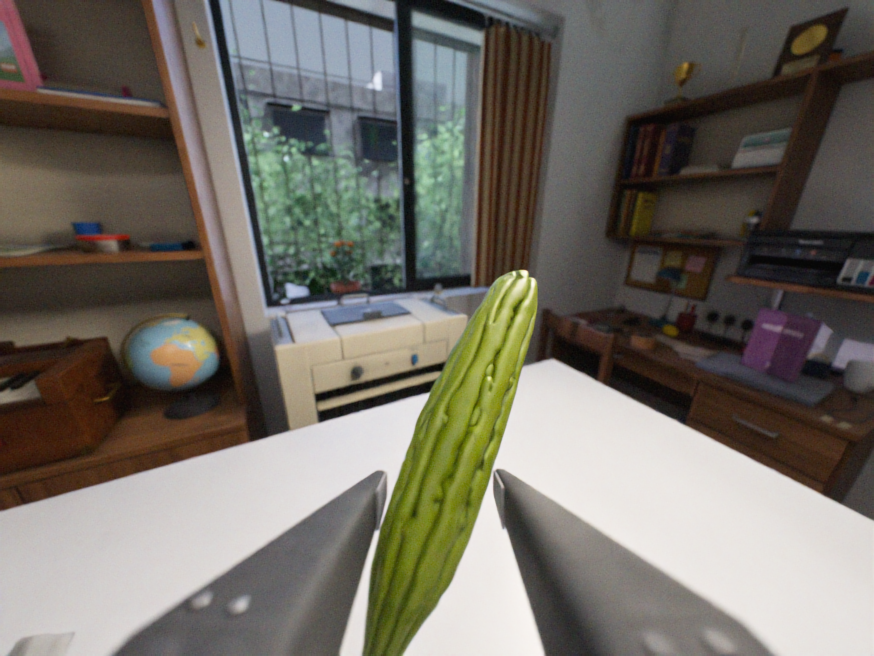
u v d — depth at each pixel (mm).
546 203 1571
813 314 1298
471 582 383
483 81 1287
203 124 913
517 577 389
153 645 50
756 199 1394
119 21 781
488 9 1211
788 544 432
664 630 52
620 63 1515
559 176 1556
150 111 658
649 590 61
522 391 800
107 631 334
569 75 1409
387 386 990
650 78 1630
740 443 1120
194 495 496
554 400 763
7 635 330
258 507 477
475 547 423
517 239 1587
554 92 1420
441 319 989
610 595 59
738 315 1491
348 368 874
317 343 809
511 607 359
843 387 1110
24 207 803
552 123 1454
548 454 590
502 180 1442
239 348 940
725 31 1410
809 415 949
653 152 1591
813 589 380
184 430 806
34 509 469
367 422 674
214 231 851
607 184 1722
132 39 799
